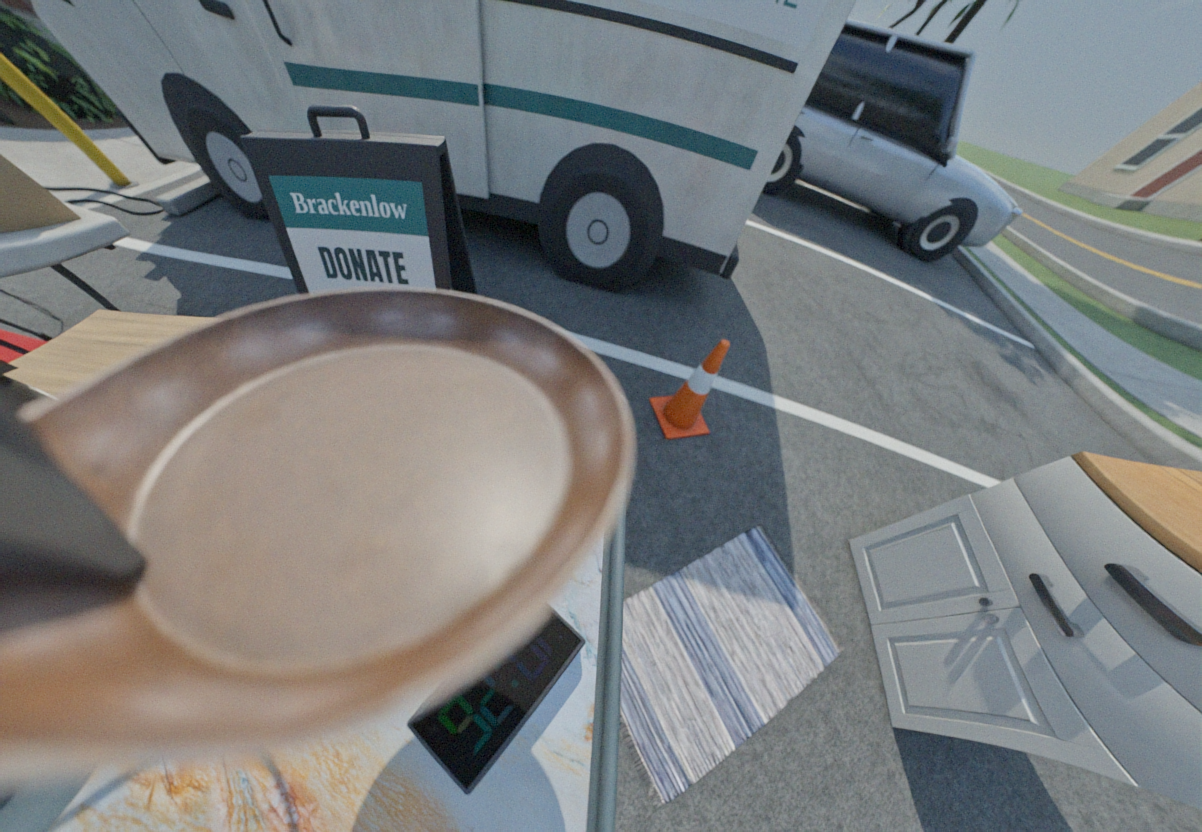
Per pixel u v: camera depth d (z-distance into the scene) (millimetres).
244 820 183
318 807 196
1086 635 617
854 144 2941
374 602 70
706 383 1295
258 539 74
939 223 3202
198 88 1397
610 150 1372
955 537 926
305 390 116
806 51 946
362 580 73
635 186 1476
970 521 887
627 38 1037
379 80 1239
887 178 3058
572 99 1239
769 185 3504
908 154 2868
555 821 214
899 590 1089
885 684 1067
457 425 115
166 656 51
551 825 212
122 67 1416
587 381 120
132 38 1320
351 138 659
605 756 227
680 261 1734
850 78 2586
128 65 1402
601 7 975
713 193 1419
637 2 951
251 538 74
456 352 149
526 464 107
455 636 63
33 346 1028
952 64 2420
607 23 1013
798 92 1038
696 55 1033
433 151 670
